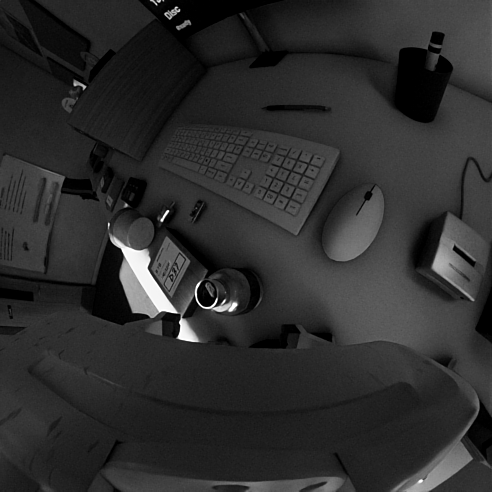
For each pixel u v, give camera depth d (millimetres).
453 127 120
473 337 85
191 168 340
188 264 279
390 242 173
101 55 433
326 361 64
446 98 118
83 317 64
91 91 262
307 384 51
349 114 217
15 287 1047
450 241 105
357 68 214
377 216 159
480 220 102
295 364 63
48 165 1143
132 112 401
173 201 347
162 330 104
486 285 87
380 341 78
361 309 177
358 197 169
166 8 135
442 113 129
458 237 100
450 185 132
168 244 313
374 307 170
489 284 84
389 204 179
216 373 54
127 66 289
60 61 412
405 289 155
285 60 307
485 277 90
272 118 287
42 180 1132
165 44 311
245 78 356
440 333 117
